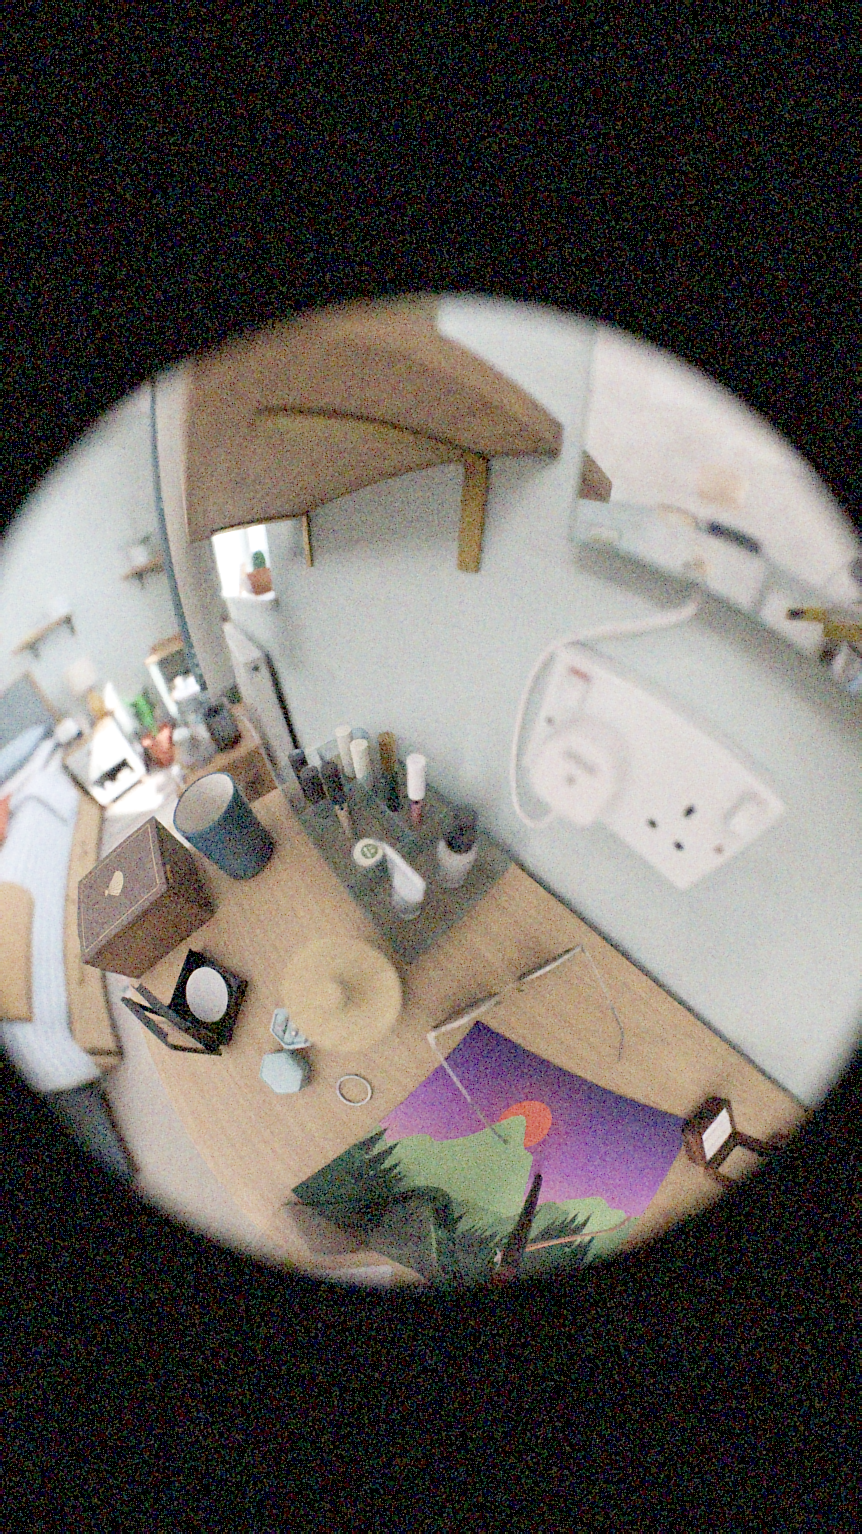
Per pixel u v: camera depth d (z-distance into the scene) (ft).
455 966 0.707
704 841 0.326
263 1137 0.271
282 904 0.792
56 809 1.810
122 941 0.412
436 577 0.600
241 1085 0.372
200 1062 0.378
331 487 0.461
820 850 0.164
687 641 0.284
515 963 0.710
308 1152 0.270
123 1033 1.245
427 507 0.464
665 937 0.574
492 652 0.627
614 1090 0.386
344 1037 0.354
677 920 0.523
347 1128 0.349
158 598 3.005
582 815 0.447
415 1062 0.510
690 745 0.295
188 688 2.203
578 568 0.356
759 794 0.218
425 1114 0.397
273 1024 0.489
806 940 0.182
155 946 0.528
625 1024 0.532
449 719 0.896
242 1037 0.479
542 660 0.499
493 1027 0.581
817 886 0.169
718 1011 0.428
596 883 0.734
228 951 0.652
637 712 0.347
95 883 0.456
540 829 0.828
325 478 0.377
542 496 0.296
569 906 0.890
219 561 2.885
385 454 0.281
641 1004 0.565
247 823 0.745
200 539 0.594
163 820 3.654
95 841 2.804
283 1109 0.354
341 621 1.062
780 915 0.251
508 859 0.951
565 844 0.771
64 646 1.756
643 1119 0.280
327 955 0.458
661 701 0.319
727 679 0.256
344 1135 0.332
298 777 0.952
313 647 1.442
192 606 0.788
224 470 0.182
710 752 0.271
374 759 1.253
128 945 0.433
